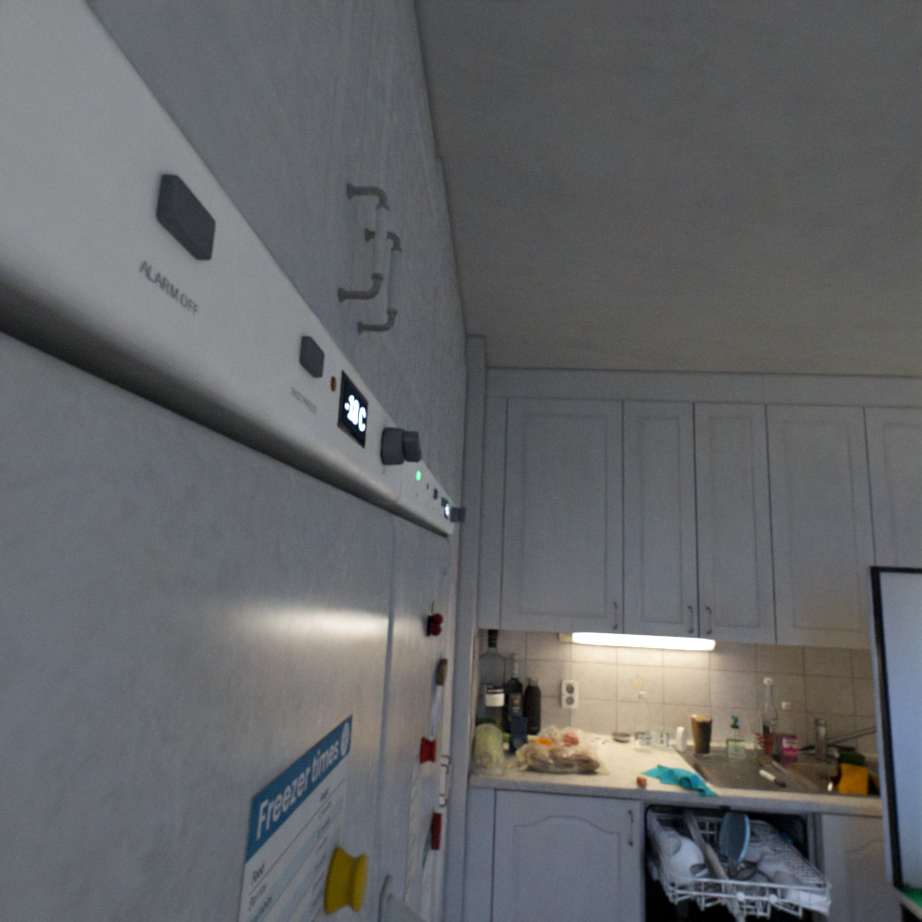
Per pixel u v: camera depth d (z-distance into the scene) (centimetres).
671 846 188.0
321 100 42.5
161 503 14.5
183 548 15.6
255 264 19.0
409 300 84.3
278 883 23.4
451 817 196.4
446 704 177.7
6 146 9.5
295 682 24.8
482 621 242.1
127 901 13.7
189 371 15.7
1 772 10.0
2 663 10.0
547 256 165.1
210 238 15.3
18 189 9.7
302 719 25.9
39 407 10.6
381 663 43.7
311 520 26.2
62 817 11.5
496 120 115.1
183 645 15.8
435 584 80.6
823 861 195.5
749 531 240.7
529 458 251.9
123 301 12.6
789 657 262.1
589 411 253.7
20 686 10.4
